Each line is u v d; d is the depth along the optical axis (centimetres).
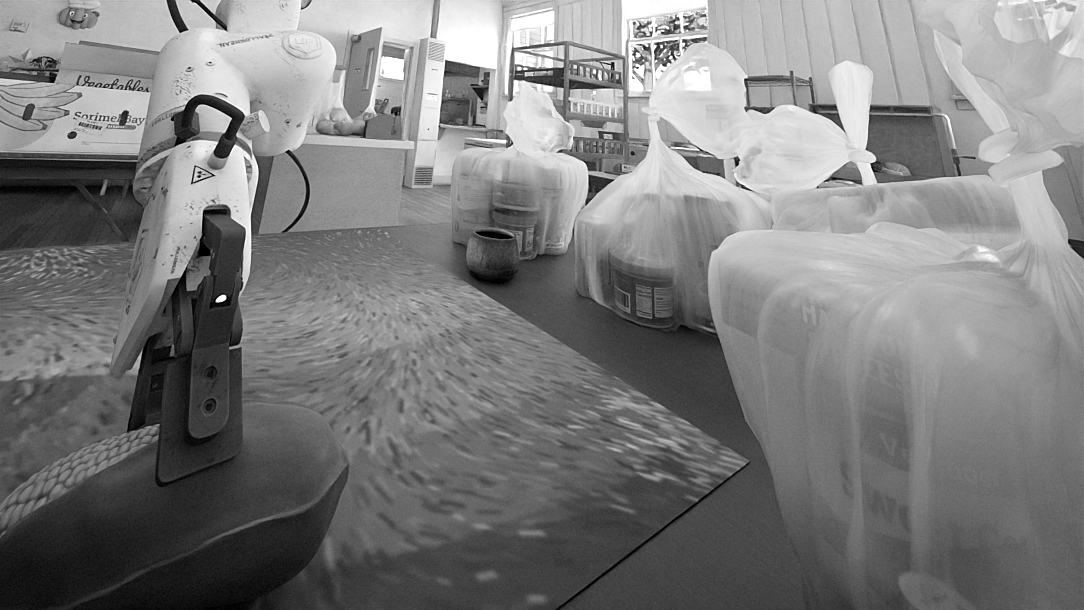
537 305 51.5
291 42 40.2
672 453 29.1
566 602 19.3
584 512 23.9
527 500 24.3
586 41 613.2
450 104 1028.6
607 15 593.1
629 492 25.5
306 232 72.4
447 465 26.2
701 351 44.0
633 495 25.3
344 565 19.9
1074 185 267.6
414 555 20.7
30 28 425.1
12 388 29.2
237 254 21.5
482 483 25.2
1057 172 272.9
